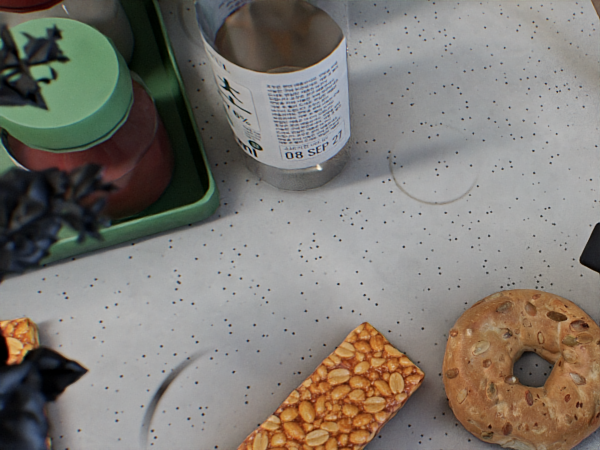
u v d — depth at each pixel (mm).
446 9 501
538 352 429
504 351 413
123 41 432
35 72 347
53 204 145
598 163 484
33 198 143
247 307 422
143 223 407
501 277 450
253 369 412
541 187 472
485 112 482
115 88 351
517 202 467
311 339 422
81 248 407
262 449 386
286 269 431
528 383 433
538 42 504
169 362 406
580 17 516
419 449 413
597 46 511
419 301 438
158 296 416
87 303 409
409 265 444
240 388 408
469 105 482
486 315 413
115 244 421
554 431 400
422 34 492
